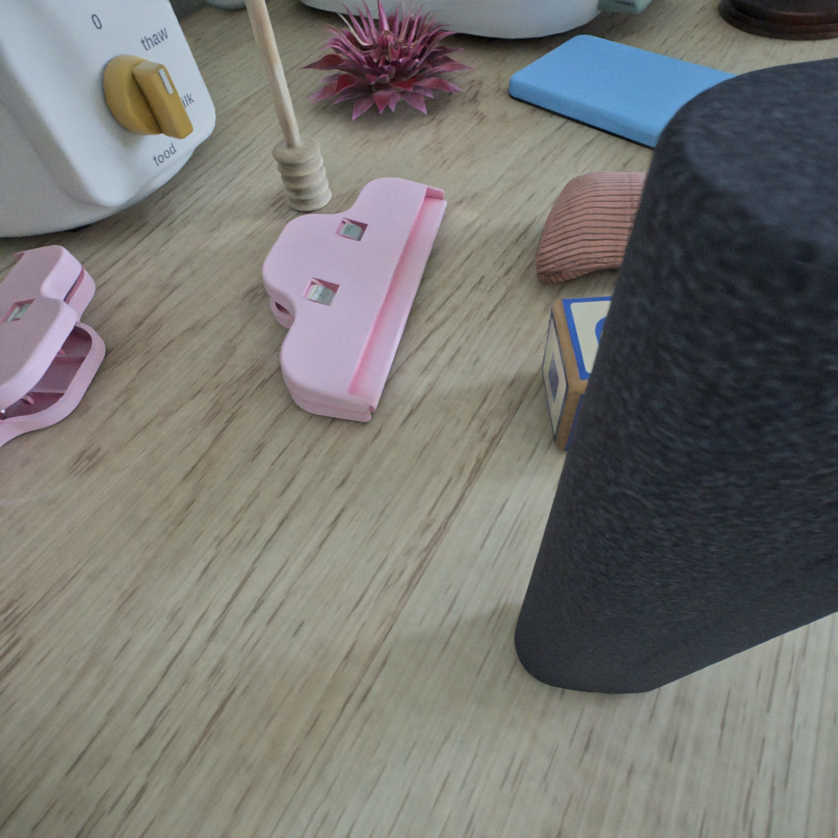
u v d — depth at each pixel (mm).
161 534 154
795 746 115
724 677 124
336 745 121
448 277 208
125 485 164
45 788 121
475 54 319
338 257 192
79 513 160
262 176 258
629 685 110
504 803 113
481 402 173
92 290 215
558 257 184
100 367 193
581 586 65
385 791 116
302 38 349
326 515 154
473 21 307
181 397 183
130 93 198
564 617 78
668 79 268
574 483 54
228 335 198
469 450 163
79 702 130
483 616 135
